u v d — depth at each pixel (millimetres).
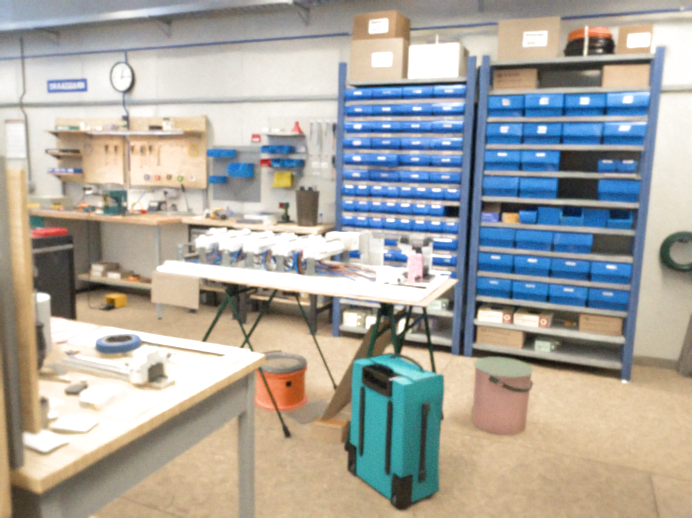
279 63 5064
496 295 4149
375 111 4297
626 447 2926
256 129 5244
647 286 4133
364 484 2518
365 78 4329
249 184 5332
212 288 5370
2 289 896
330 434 2895
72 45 5985
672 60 3891
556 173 3857
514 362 3186
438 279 2938
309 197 4619
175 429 1265
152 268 5952
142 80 5684
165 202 5540
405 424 2265
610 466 2731
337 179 4494
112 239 6119
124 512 2270
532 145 3894
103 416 1150
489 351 4430
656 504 2426
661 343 4146
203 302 5744
